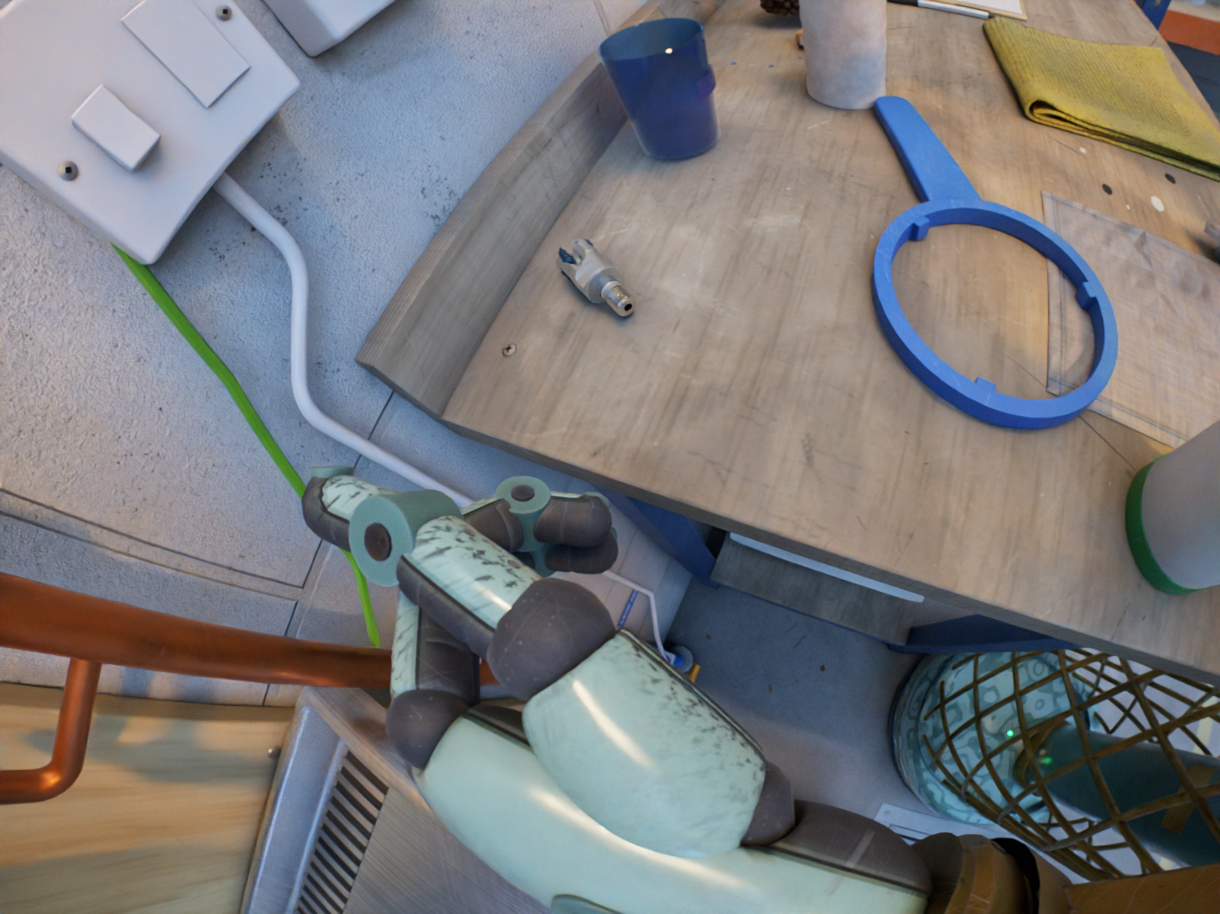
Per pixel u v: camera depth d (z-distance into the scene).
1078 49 0.225
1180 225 0.165
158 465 0.147
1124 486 0.147
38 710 0.090
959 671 0.659
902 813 0.732
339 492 0.075
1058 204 0.200
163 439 0.148
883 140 0.256
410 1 0.166
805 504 0.196
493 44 0.223
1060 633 0.151
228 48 0.092
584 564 0.116
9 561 0.090
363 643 0.283
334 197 0.187
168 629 0.119
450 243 0.238
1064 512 0.155
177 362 0.146
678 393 0.233
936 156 0.225
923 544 0.174
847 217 0.241
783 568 0.863
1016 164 0.219
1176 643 0.114
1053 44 0.235
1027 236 0.197
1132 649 0.125
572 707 0.056
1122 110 0.192
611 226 0.289
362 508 0.071
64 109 0.060
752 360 0.227
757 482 0.206
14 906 0.066
